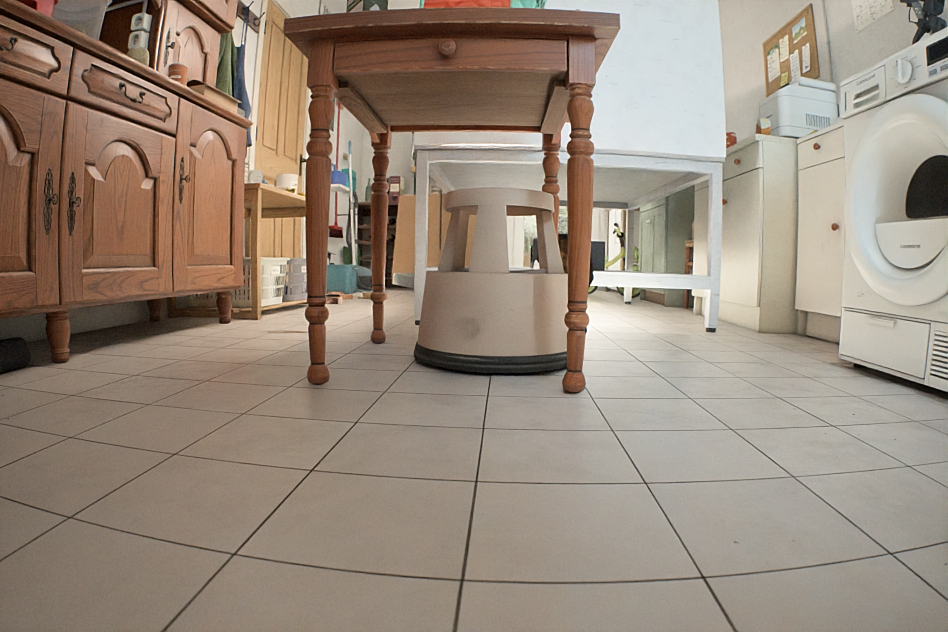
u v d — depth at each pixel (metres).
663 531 0.465
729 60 3.352
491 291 1.165
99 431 0.661
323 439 0.715
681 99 1.930
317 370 1.027
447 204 1.271
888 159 1.072
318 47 0.945
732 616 0.326
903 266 1.012
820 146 1.759
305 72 3.688
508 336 1.165
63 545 0.360
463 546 0.445
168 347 1.409
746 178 2.113
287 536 0.441
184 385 0.974
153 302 2.007
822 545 0.407
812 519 0.460
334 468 0.613
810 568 0.373
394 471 0.614
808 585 0.349
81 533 0.387
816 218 1.828
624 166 2.003
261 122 3.061
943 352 0.894
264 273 2.255
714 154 1.953
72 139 1.034
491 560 0.421
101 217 1.185
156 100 1.361
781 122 1.975
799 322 2.006
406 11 0.892
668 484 0.576
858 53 1.876
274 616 0.325
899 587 0.320
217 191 1.801
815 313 1.932
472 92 1.103
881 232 1.110
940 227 0.889
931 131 0.869
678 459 0.655
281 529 0.453
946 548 0.357
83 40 0.990
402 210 4.657
